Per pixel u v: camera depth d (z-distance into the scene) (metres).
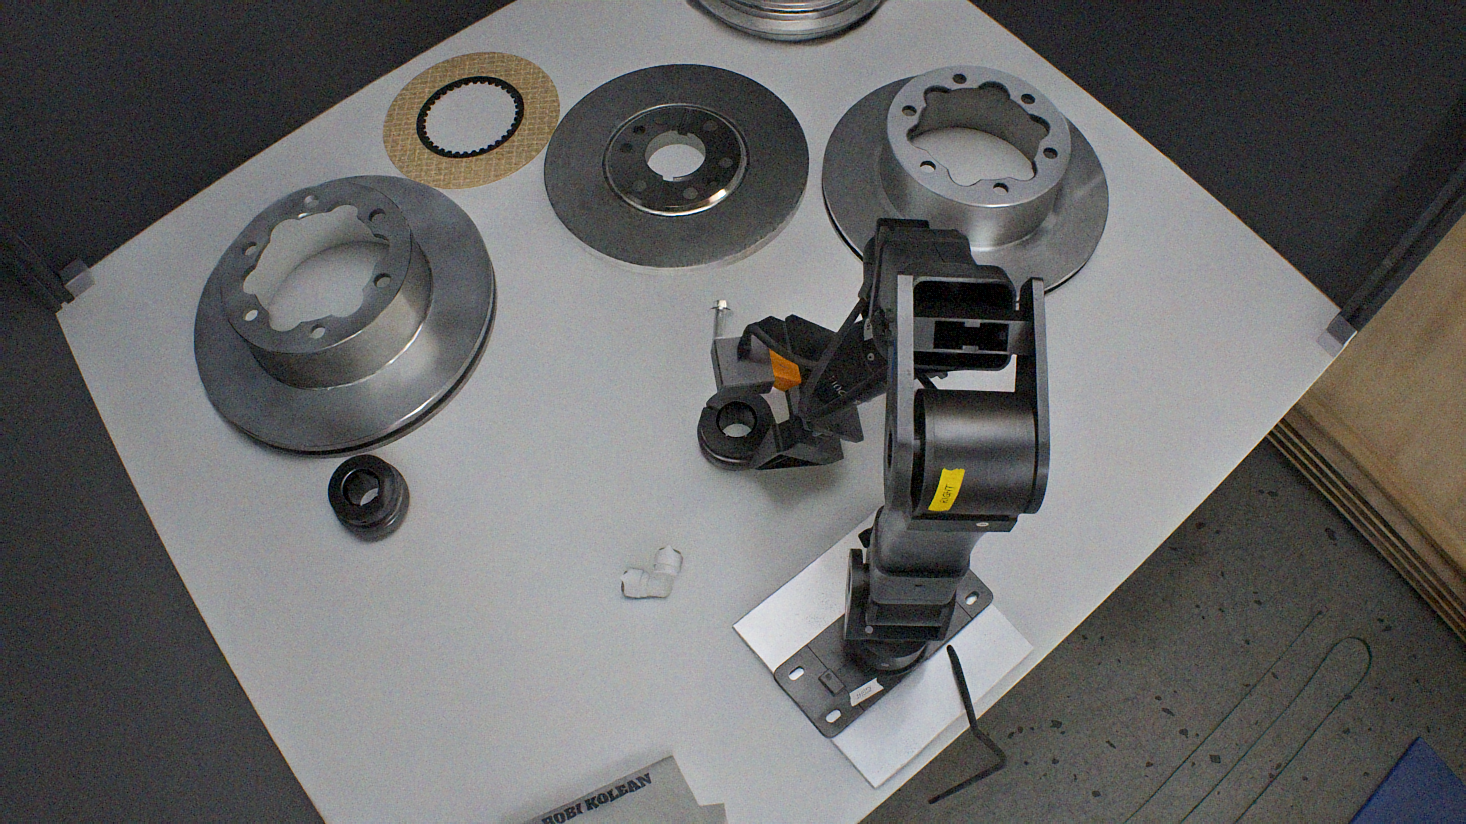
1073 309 1.042
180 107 1.024
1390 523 1.680
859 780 0.837
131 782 0.531
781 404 0.996
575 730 0.857
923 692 0.861
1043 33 1.176
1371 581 1.758
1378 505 1.692
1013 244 1.051
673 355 1.020
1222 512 1.829
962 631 0.884
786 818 0.823
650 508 0.949
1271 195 1.035
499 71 1.191
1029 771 1.628
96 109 0.948
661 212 1.079
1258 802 1.586
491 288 1.023
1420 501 1.674
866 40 1.213
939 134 1.146
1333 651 1.701
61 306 1.052
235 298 0.940
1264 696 1.670
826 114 1.159
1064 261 1.042
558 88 1.182
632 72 1.170
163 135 1.033
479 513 0.947
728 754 0.848
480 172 1.121
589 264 1.069
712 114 1.140
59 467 0.769
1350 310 0.993
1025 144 1.117
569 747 0.850
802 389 0.849
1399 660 1.687
